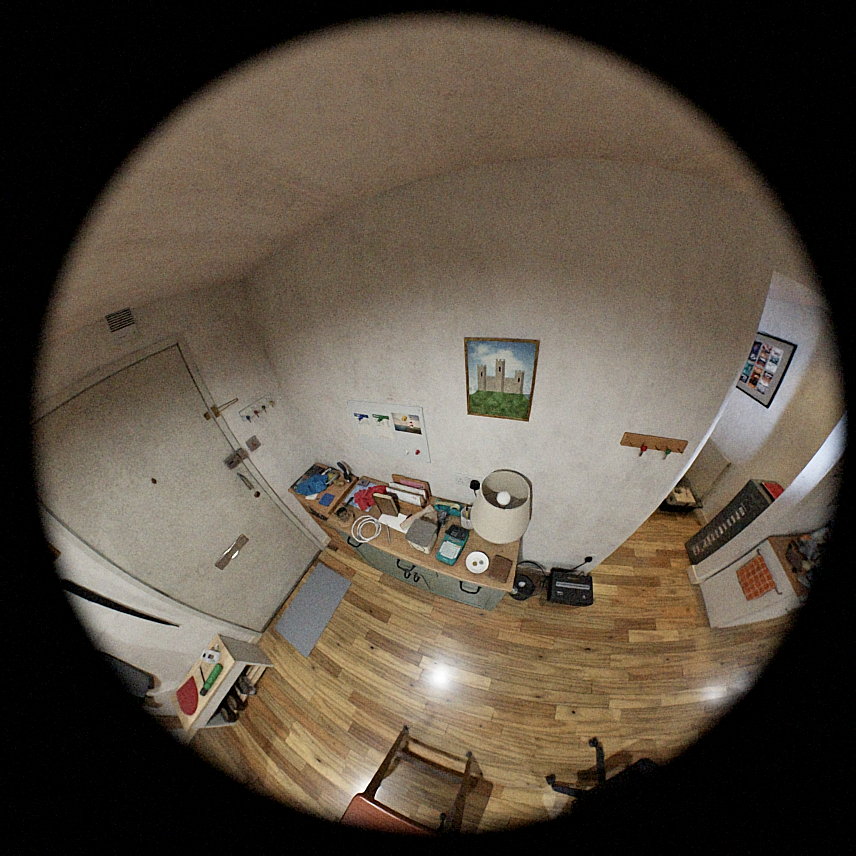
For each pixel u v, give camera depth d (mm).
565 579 1058
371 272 626
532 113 149
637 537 1383
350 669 871
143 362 449
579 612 1048
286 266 708
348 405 1047
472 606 1258
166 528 552
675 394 454
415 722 597
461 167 353
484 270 516
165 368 558
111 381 319
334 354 900
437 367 754
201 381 744
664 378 452
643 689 443
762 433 659
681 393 441
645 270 337
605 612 982
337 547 1744
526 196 357
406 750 441
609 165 224
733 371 311
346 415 1114
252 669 675
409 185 420
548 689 673
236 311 856
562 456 758
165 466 586
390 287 639
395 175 368
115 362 321
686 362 393
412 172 364
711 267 230
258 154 154
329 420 1211
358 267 628
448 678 839
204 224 256
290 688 673
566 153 240
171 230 194
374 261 599
